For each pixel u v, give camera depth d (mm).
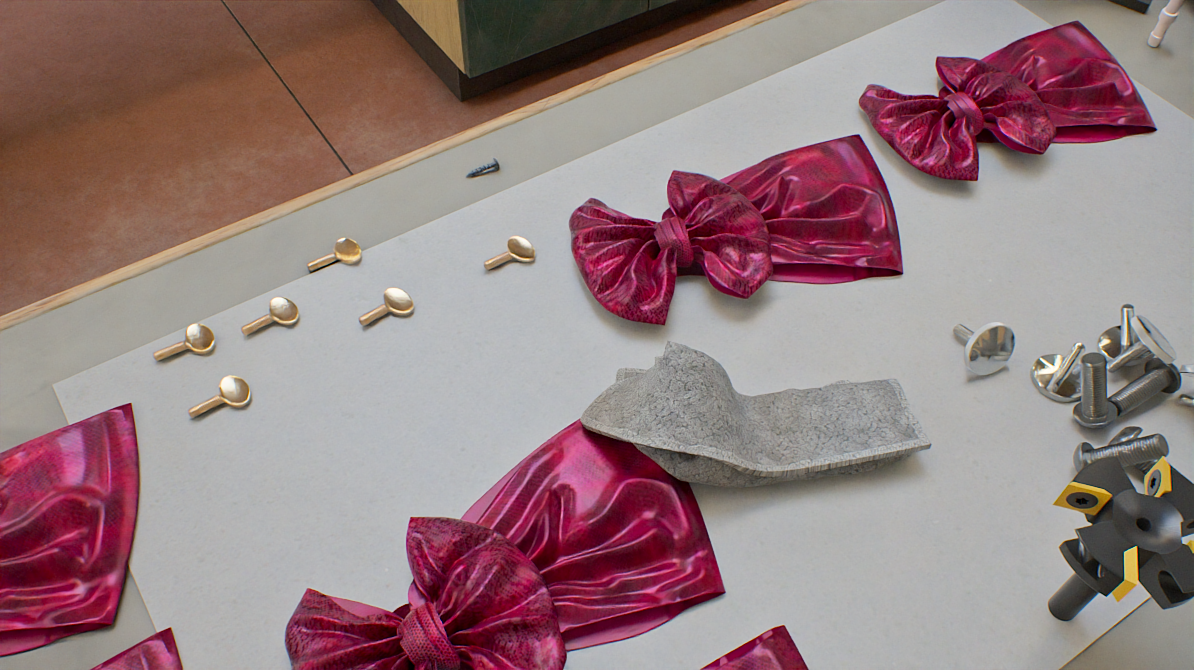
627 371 536
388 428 517
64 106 2027
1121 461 488
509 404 528
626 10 2072
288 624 442
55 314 559
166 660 438
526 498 486
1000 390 540
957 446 518
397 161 639
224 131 1992
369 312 554
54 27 2181
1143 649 456
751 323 564
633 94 683
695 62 706
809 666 447
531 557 462
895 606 465
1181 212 625
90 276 1759
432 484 498
